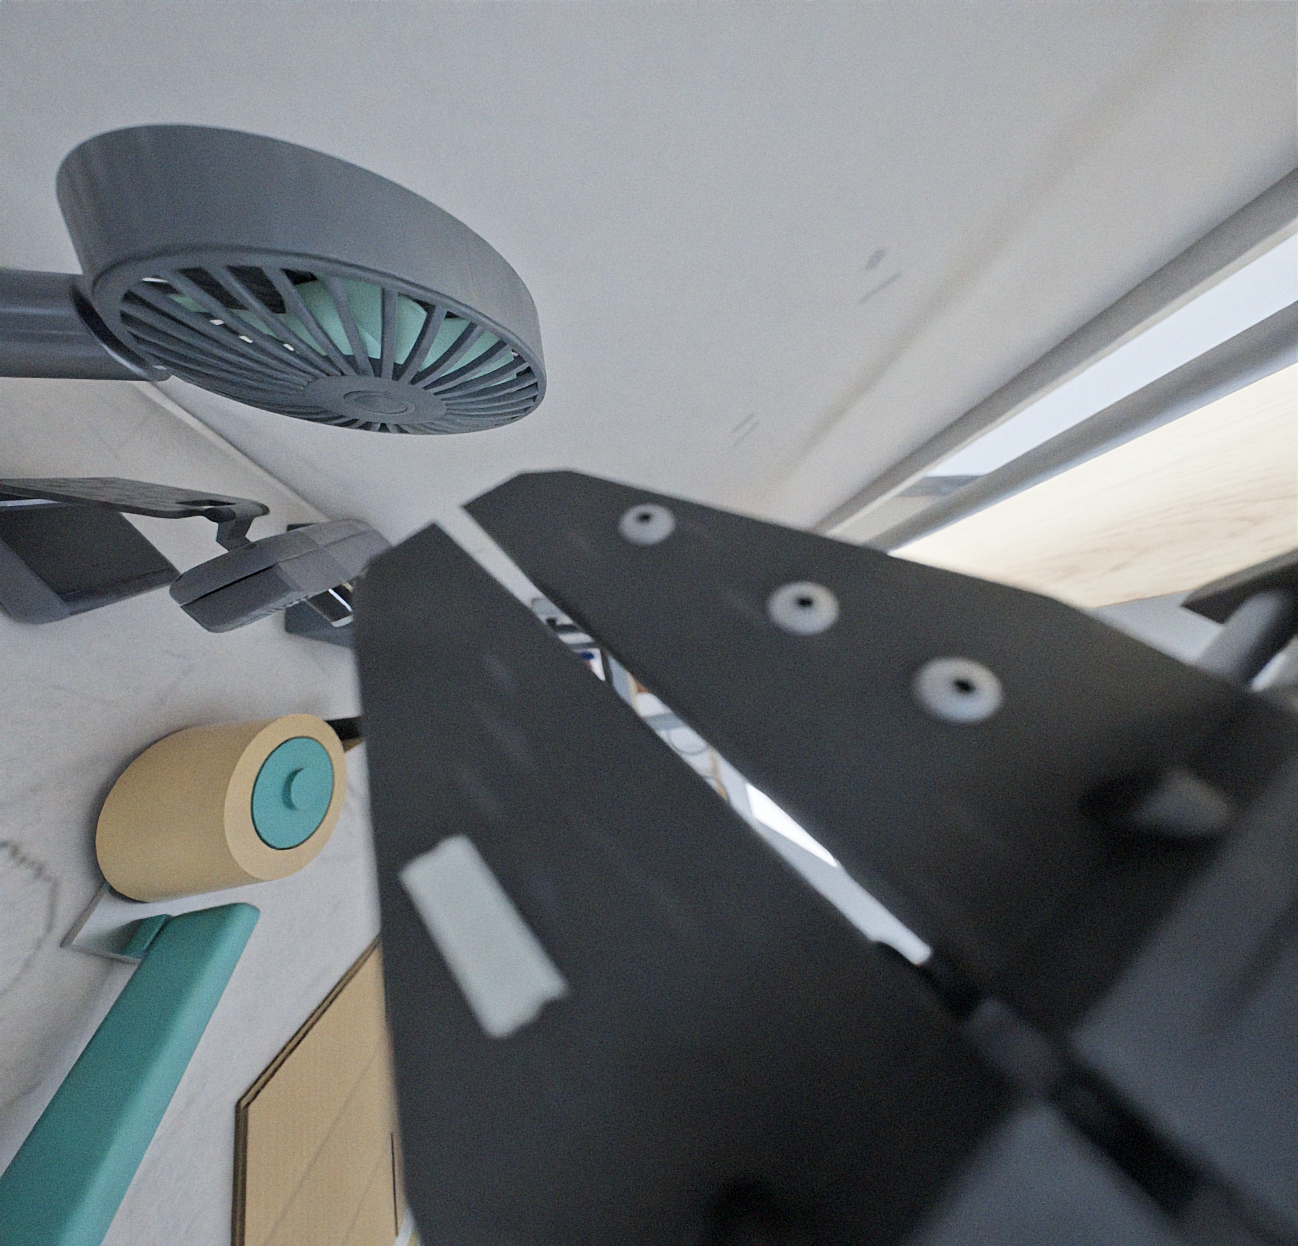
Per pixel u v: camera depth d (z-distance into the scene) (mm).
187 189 68
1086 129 192
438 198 185
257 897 268
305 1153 267
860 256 237
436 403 122
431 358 119
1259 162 216
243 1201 223
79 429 203
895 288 260
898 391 361
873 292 261
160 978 177
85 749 186
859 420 396
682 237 214
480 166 176
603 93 159
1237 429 328
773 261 233
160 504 168
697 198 198
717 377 315
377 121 159
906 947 2747
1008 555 506
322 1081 291
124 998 172
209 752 206
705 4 142
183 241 69
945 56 162
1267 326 157
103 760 193
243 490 309
